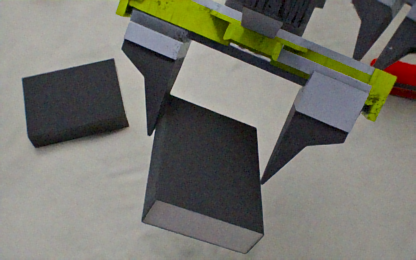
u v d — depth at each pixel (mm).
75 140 526
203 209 308
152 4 333
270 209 487
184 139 344
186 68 567
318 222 479
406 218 480
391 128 526
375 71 320
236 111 539
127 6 348
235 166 348
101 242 474
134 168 510
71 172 509
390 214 482
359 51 454
